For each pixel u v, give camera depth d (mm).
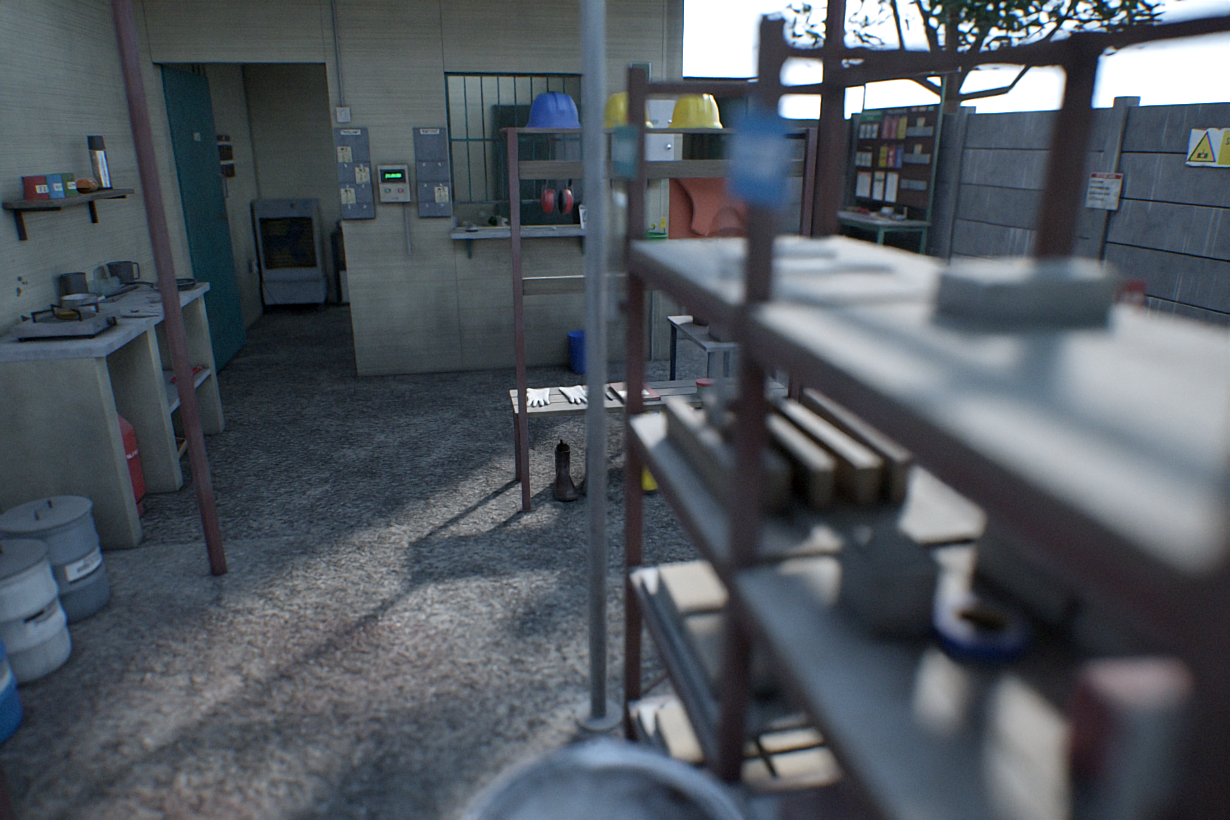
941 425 658
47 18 3758
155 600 2917
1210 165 4775
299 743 2221
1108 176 5510
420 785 2076
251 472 4055
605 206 5659
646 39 5359
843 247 1676
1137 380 746
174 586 3010
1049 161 1126
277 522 3521
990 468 603
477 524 3501
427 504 3694
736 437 1155
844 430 1584
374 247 5449
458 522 3519
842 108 1758
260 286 7746
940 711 909
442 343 5745
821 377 872
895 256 1546
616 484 3904
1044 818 762
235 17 4865
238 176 7162
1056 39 1095
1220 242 4757
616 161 1695
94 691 2427
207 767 2132
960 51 1025
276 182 7883
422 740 2234
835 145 1782
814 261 1418
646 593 1907
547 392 3770
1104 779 778
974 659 1000
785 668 1027
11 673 2281
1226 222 4709
